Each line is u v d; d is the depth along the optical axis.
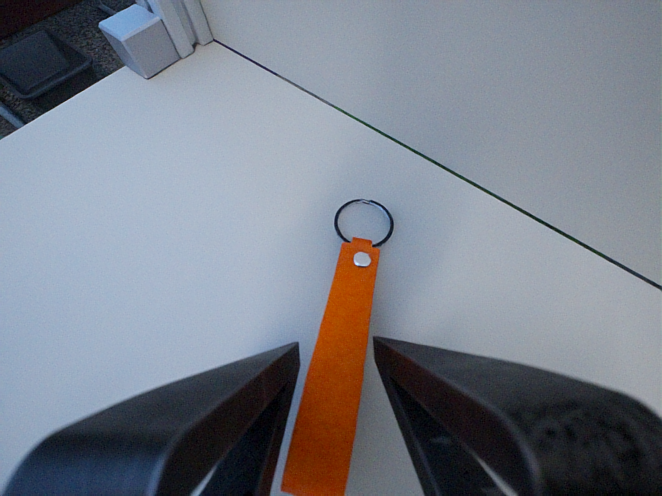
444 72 0.119
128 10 0.179
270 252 0.137
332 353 0.095
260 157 0.162
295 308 0.125
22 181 0.157
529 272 0.131
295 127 0.171
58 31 1.434
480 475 0.063
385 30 0.122
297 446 0.080
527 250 0.135
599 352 0.116
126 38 0.169
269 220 0.144
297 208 0.147
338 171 0.157
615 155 0.102
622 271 0.130
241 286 0.130
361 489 0.098
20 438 0.106
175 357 0.117
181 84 0.189
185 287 0.130
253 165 0.159
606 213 0.118
